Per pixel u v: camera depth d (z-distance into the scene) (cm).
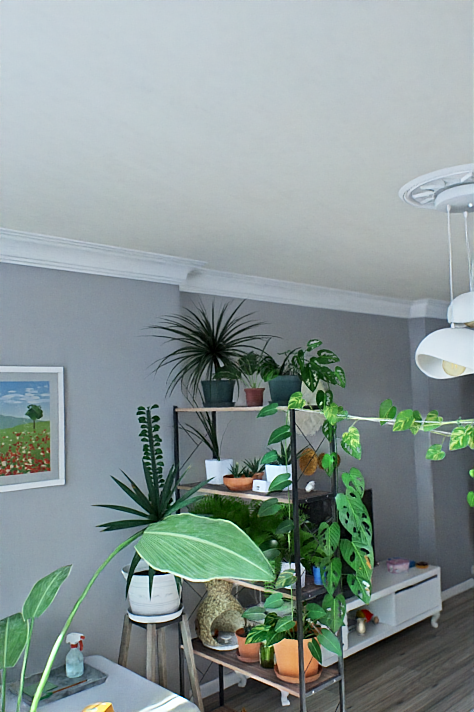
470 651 456.6
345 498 309.8
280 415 466.0
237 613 364.2
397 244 358.8
